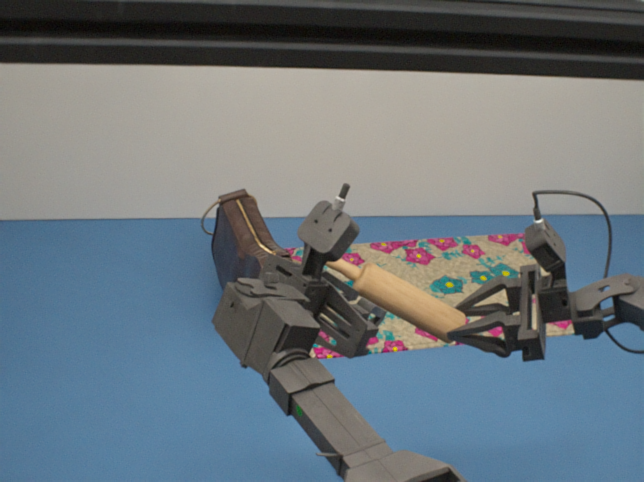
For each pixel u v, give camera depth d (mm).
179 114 1671
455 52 270
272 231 1798
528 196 1933
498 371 1542
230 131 1711
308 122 1732
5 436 1297
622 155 1920
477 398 1483
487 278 1749
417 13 260
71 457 1283
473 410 1459
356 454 732
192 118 1680
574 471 1375
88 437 1317
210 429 1361
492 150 1849
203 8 247
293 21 254
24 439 1298
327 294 965
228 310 879
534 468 1372
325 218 934
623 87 1823
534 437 1425
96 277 1617
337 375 1489
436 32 265
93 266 1642
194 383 1435
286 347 818
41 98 1599
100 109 1634
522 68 277
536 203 1028
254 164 1761
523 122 1825
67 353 1453
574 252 1865
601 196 1972
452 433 1413
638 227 1976
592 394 1522
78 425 1334
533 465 1377
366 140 1779
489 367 1548
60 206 1730
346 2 255
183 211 1790
